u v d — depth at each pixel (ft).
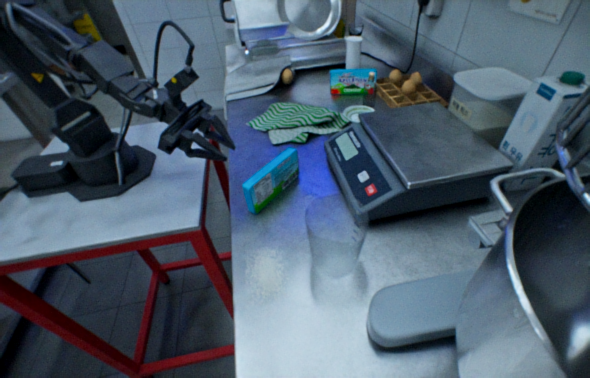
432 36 3.162
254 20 3.664
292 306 1.464
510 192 1.977
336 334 1.356
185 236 1.991
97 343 2.835
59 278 4.948
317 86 3.355
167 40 7.574
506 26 2.263
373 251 1.681
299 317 1.422
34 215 2.071
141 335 3.757
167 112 1.761
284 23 3.153
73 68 10.513
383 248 1.693
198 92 8.662
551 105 1.574
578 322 1.090
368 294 1.492
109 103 9.920
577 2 1.767
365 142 2.051
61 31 1.576
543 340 0.498
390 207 1.743
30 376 3.869
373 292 1.499
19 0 1.519
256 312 1.449
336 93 3.175
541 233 0.969
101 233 1.917
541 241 1.001
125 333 4.220
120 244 1.920
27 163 2.244
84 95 2.061
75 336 2.578
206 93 8.735
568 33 1.847
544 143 1.708
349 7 8.017
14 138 8.393
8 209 2.130
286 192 2.076
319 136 2.584
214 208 5.998
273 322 1.410
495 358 0.646
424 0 2.916
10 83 4.124
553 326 1.112
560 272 1.071
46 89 1.899
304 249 1.713
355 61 3.282
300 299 1.489
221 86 8.693
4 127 8.136
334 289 1.521
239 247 1.744
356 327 1.375
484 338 0.691
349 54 3.247
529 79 2.157
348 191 1.879
